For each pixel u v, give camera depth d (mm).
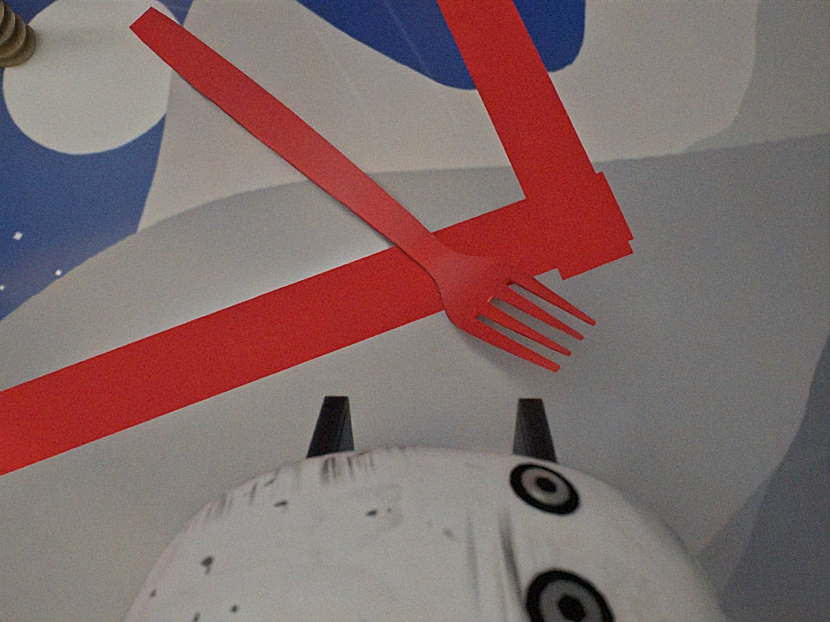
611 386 176
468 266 179
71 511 169
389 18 200
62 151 190
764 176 189
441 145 191
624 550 54
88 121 192
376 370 177
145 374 176
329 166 182
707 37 199
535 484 58
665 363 177
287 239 185
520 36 198
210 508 64
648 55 197
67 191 188
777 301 181
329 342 178
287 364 177
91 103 194
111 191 188
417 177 189
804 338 179
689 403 175
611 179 189
